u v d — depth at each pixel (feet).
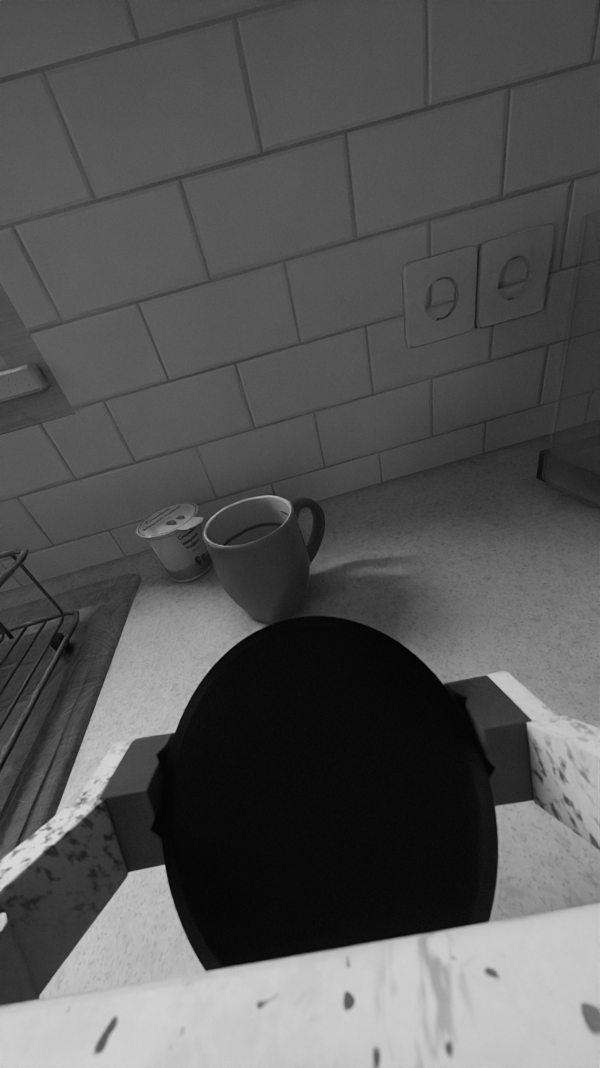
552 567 0.905
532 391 1.421
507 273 1.184
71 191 0.921
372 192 1.019
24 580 1.503
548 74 0.949
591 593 0.813
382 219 1.055
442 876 0.181
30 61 0.803
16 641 1.117
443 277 1.148
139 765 0.232
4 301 1.030
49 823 0.200
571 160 1.053
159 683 0.893
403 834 0.192
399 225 1.069
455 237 1.108
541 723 0.204
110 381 1.164
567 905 0.443
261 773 0.217
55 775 0.738
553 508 1.102
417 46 0.885
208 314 1.111
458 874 0.181
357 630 0.258
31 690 0.997
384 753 0.213
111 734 0.803
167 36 0.815
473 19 0.876
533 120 0.993
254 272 1.073
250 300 1.109
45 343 1.083
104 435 1.249
